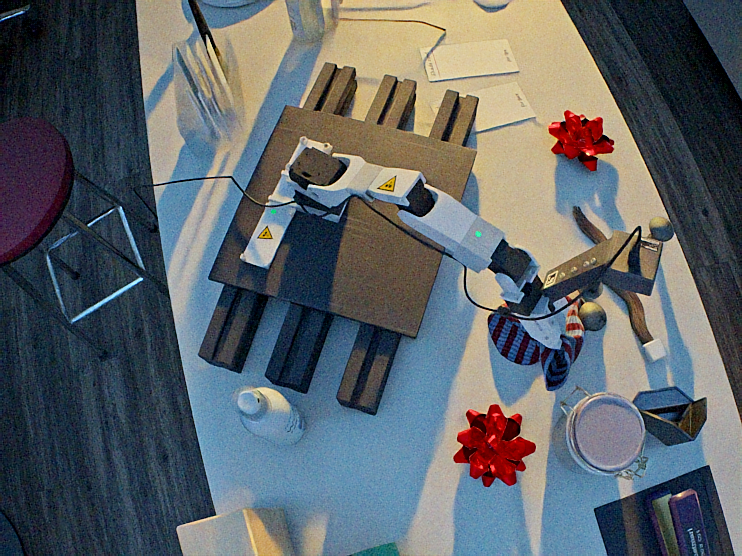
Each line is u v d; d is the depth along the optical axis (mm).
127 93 1665
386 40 678
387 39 678
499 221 649
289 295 588
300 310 592
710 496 613
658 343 624
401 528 611
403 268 592
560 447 587
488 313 637
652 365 632
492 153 659
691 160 1649
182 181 620
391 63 673
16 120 943
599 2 1720
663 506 597
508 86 669
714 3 1475
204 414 623
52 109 1662
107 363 1563
